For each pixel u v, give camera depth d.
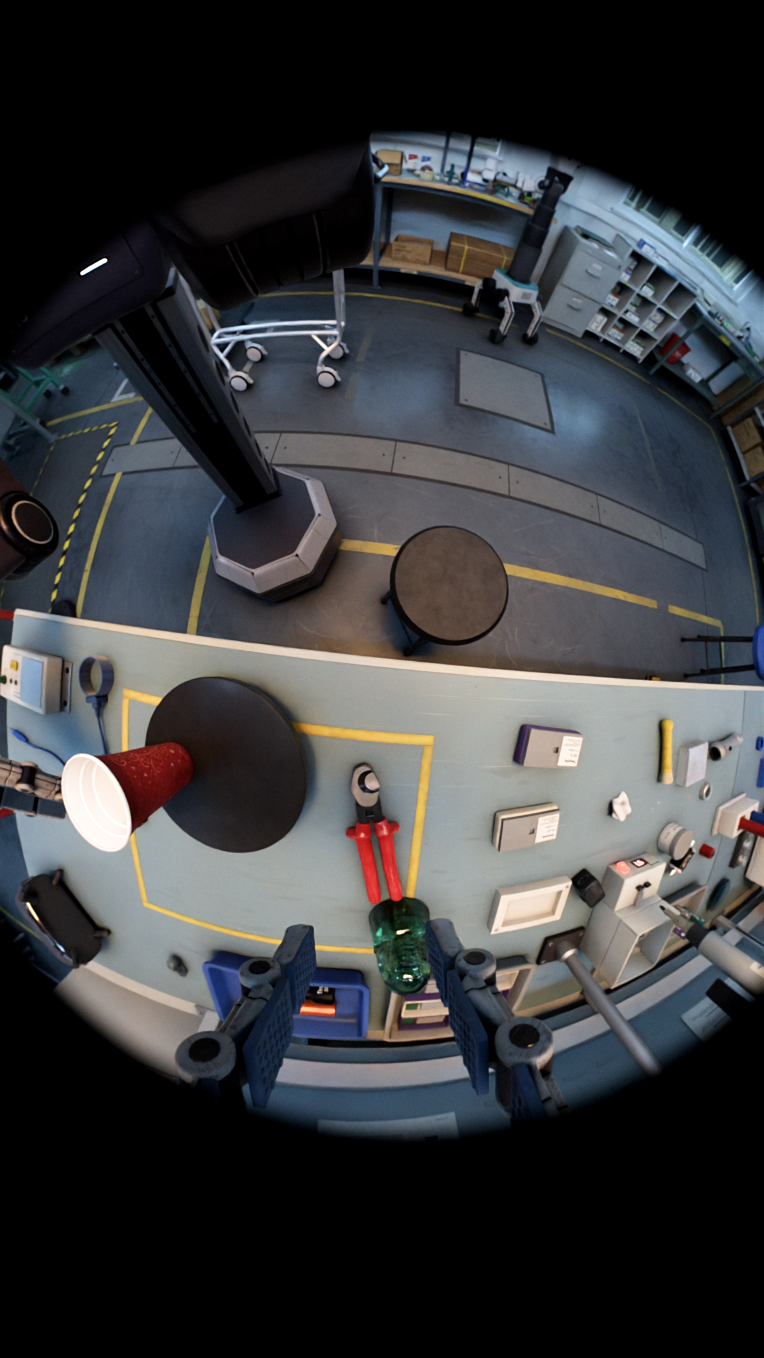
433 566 0.624
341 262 0.067
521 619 1.167
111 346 0.203
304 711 0.291
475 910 0.288
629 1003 0.230
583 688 0.334
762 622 1.512
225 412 0.457
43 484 0.895
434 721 0.307
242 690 0.243
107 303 0.105
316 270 0.069
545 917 0.283
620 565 1.277
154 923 0.224
